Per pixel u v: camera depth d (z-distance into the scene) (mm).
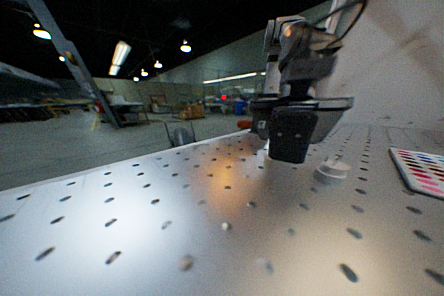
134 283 99
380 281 98
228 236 132
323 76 128
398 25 493
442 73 472
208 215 156
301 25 214
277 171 248
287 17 300
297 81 148
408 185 200
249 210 162
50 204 175
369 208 163
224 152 340
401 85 544
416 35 479
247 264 109
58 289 96
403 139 429
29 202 179
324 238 129
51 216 157
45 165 1596
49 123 4579
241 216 154
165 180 224
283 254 116
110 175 241
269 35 340
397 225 141
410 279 99
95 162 1659
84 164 1610
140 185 212
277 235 132
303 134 179
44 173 1419
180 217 154
